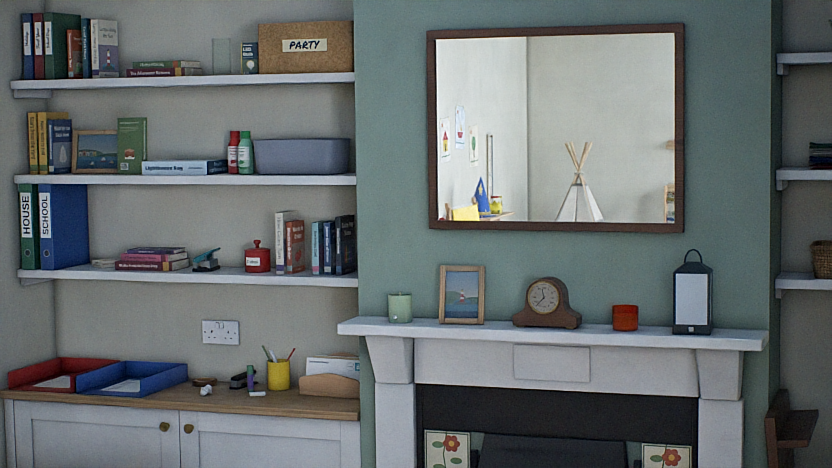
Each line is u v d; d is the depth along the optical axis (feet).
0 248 17.025
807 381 15.192
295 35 15.943
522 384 14.843
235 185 17.157
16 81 17.104
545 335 14.207
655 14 14.203
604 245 14.572
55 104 17.864
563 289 14.392
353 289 16.782
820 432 15.194
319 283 16.055
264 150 16.215
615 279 14.566
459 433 15.199
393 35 15.105
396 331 14.714
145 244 17.622
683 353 14.274
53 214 17.086
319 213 16.837
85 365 17.959
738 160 14.066
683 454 14.443
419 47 15.024
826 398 15.143
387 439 15.348
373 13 15.156
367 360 15.521
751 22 13.910
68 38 17.099
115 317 17.849
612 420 14.622
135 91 17.484
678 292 13.864
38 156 17.352
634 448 14.653
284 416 15.824
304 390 16.541
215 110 17.157
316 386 16.478
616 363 14.503
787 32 14.949
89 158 17.268
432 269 15.191
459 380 15.062
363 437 15.615
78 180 16.944
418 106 15.084
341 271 16.195
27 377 17.390
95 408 16.713
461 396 15.126
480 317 14.698
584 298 14.687
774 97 14.259
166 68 16.650
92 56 16.969
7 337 17.183
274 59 16.050
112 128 17.631
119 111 17.579
